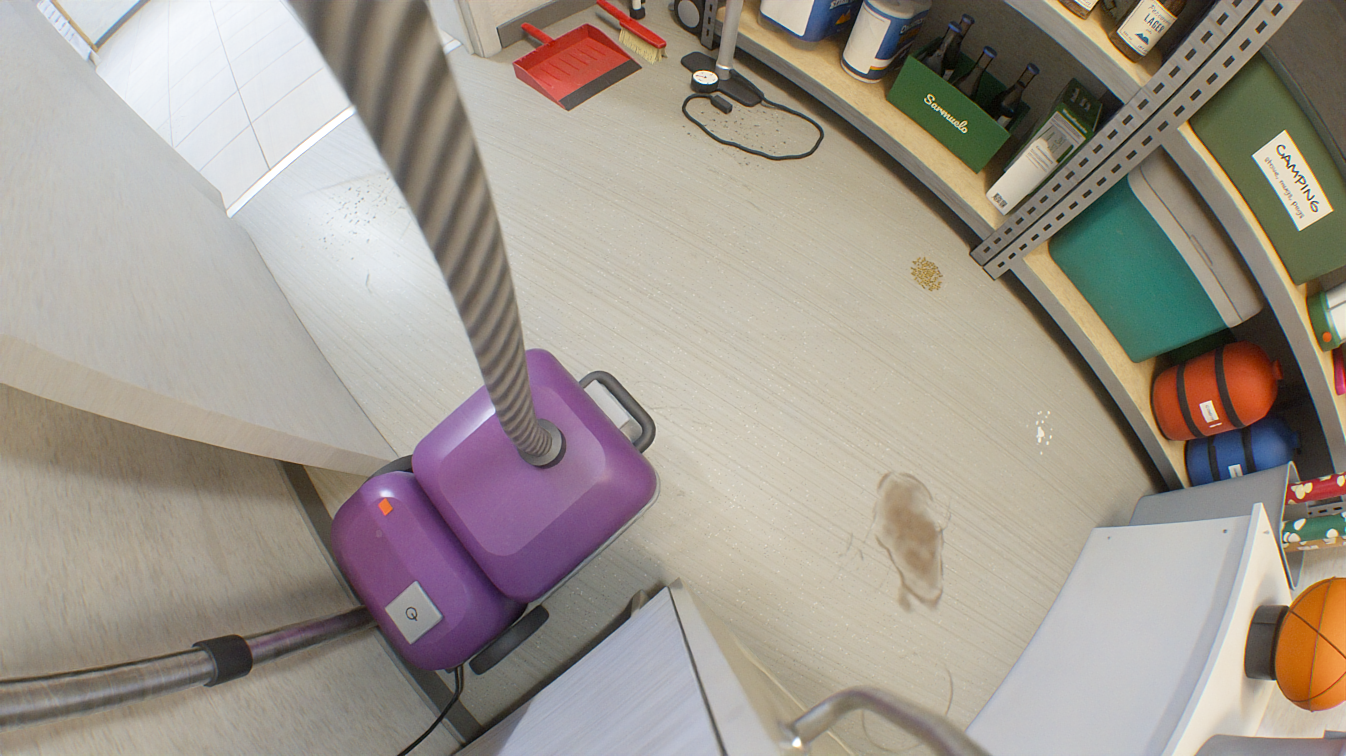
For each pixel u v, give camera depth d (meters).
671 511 0.700
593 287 0.808
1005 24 0.675
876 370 0.767
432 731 0.506
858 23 0.751
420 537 0.481
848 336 0.785
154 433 0.397
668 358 0.771
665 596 0.478
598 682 0.349
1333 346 0.207
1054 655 0.535
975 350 0.780
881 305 0.804
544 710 0.384
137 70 1.273
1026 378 0.764
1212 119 0.287
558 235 0.840
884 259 0.833
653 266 0.820
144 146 0.498
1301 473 0.340
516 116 0.938
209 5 1.391
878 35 0.733
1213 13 0.179
